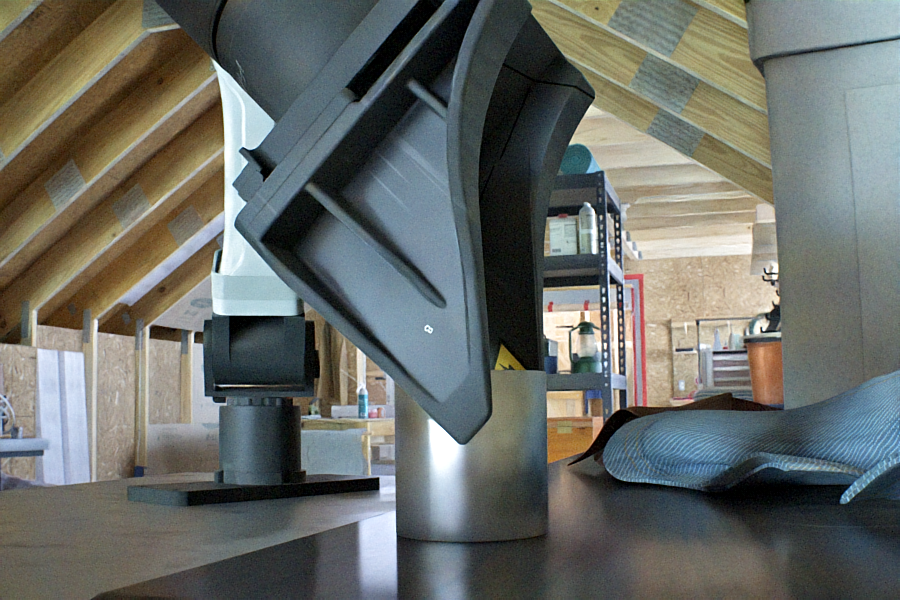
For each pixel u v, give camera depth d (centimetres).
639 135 594.0
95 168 484.6
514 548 24.8
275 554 24.0
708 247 1052.1
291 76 29.5
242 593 18.7
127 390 663.8
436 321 26.4
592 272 460.2
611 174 719.9
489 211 32.0
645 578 19.8
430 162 26.9
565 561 22.4
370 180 27.5
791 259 51.0
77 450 593.8
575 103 32.4
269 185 26.7
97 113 480.5
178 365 729.7
